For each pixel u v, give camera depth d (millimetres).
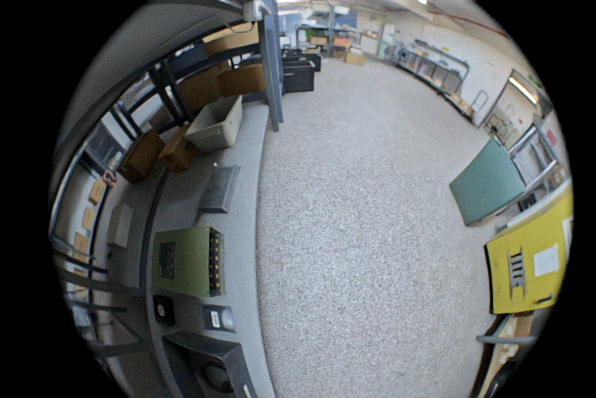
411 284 568
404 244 660
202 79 607
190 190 529
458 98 1765
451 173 905
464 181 671
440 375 245
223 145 606
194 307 331
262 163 869
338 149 928
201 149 585
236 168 564
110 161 815
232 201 507
